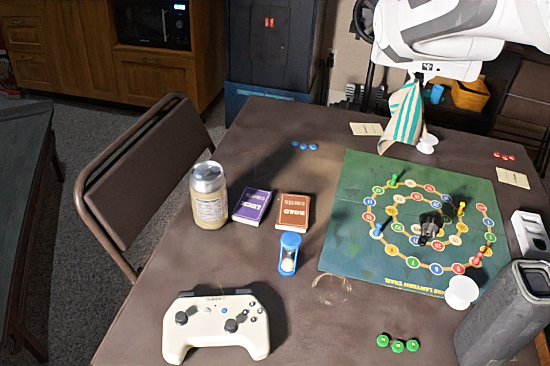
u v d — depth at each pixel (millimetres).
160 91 2135
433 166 874
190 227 679
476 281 602
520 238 676
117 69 2113
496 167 884
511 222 727
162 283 578
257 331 497
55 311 1223
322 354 499
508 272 394
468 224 716
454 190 800
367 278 605
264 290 582
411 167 860
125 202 733
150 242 1534
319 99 2551
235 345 503
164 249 634
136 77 2116
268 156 868
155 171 824
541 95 1935
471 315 461
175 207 1711
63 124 2232
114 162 748
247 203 720
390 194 779
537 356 483
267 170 826
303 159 866
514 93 1977
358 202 755
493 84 1975
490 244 673
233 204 735
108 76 2171
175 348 467
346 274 611
